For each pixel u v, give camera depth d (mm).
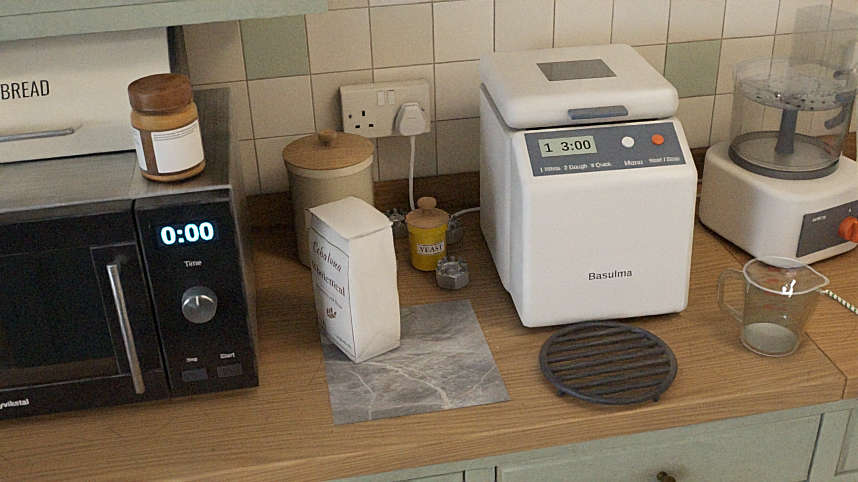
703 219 1565
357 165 1415
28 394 1155
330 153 1428
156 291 1119
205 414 1192
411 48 1529
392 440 1139
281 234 1606
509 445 1162
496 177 1389
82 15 1102
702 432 1258
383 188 1629
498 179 1374
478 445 1153
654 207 1258
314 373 1261
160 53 1191
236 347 1178
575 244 1265
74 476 1097
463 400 1200
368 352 1271
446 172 1649
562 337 1287
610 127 1278
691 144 1714
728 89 1674
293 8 1145
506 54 1437
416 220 1449
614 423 1177
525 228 1250
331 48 1505
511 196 1309
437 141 1618
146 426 1174
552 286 1287
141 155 1105
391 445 1132
